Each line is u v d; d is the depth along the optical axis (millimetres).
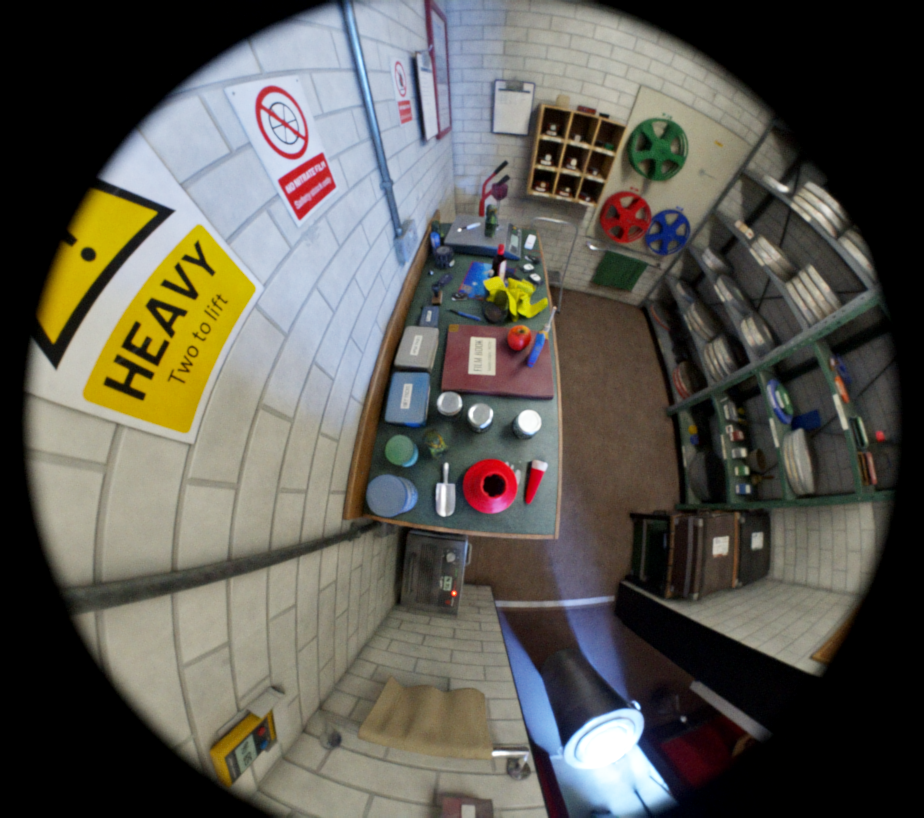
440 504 548
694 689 708
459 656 560
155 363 100
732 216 724
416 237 635
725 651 344
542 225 1388
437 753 179
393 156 390
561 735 490
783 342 678
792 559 483
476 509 550
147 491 95
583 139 719
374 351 579
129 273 58
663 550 1078
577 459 1462
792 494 500
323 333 357
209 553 152
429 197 753
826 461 411
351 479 499
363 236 399
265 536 244
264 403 248
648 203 952
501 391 616
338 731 209
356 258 400
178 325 115
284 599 258
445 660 533
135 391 85
